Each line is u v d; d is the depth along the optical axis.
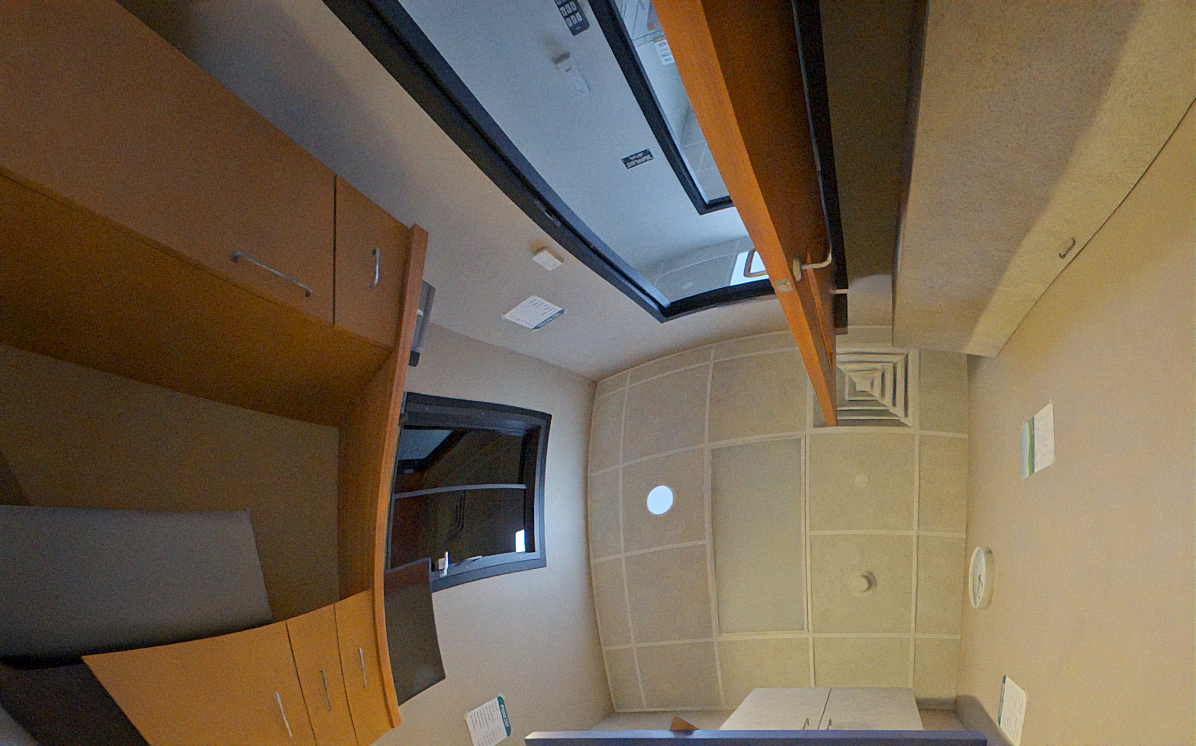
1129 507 0.620
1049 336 0.680
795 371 1.574
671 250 0.739
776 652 2.342
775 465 1.843
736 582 2.141
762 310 1.153
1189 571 0.492
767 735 0.690
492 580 1.217
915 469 1.870
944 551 2.087
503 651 1.390
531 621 1.573
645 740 0.681
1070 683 0.972
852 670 2.401
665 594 2.150
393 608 0.538
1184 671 0.539
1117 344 0.434
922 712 2.460
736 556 2.072
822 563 2.113
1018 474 1.181
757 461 1.826
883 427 1.758
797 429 1.752
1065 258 0.336
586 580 2.005
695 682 2.412
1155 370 0.376
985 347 1.049
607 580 2.079
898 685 2.447
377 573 0.311
